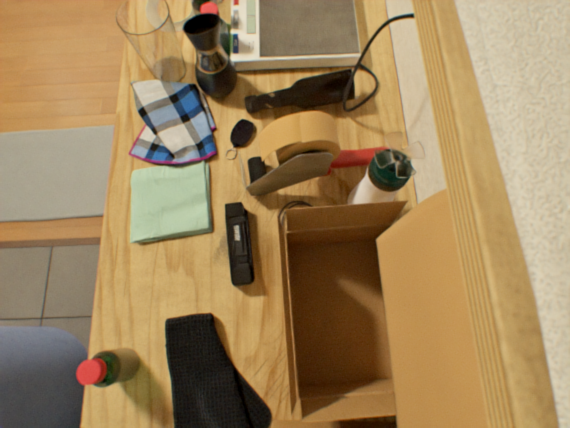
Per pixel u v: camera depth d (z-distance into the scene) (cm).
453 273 19.4
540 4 12.8
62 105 168.8
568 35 12.3
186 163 64.8
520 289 10.3
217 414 52.1
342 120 67.7
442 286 20.2
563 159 11.0
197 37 54.2
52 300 142.3
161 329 57.1
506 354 9.9
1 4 188.1
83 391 125.7
